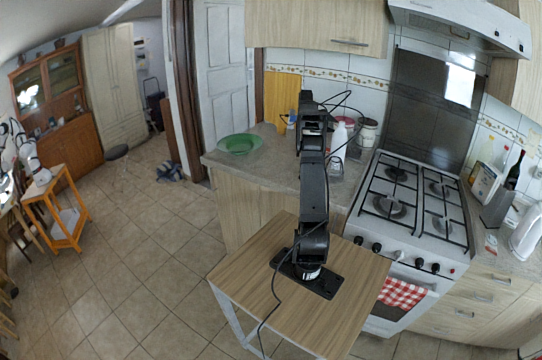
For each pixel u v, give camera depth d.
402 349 0.950
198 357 0.962
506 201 0.534
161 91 3.370
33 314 0.769
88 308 1.046
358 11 0.598
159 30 2.939
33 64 1.167
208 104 2.004
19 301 0.771
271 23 0.784
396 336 1.032
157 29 2.894
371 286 0.510
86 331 0.894
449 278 0.608
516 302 0.483
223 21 1.694
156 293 1.280
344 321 0.439
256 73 1.290
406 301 0.672
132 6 1.456
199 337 1.070
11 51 0.678
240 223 1.204
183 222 1.853
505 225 0.611
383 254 0.713
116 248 1.547
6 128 0.684
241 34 1.944
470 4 0.287
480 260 0.526
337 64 1.037
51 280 1.112
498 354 0.624
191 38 1.652
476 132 0.792
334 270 0.559
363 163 0.972
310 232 0.465
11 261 1.048
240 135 1.130
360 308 0.463
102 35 1.816
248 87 2.364
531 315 0.417
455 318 0.745
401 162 1.064
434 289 0.614
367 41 0.651
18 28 0.447
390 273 0.731
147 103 3.419
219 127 2.248
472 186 0.794
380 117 1.070
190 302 1.262
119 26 1.962
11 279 0.848
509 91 0.434
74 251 1.431
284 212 0.743
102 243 1.567
